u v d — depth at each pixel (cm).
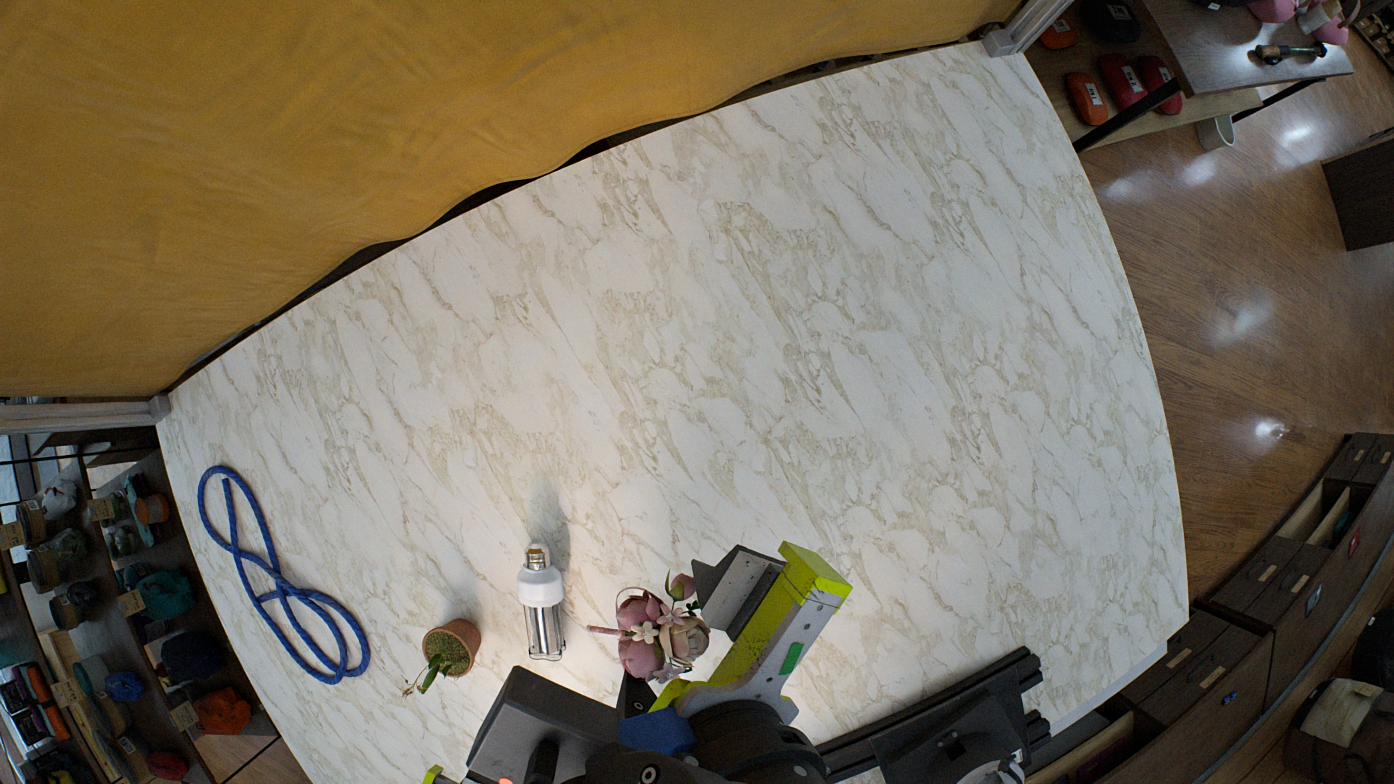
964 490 54.5
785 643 20.6
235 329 53.8
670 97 51.1
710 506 54.5
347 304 55.3
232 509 53.8
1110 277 55.3
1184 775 89.9
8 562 35.7
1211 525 139.3
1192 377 141.3
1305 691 81.3
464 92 36.3
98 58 12.7
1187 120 122.6
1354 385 140.9
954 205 55.6
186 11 15.4
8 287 18.1
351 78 29.4
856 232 55.4
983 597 54.0
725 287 55.2
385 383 54.9
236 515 54.3
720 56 46.1
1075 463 54.5
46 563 56.6
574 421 54.8
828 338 55.0
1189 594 138.4
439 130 41.1
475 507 54.5
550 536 54.4
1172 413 140.9
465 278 55.3
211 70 20.0
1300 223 143.7
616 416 54.8
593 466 54.6
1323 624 91.0
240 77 22.2
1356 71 149.0
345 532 54.3
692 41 42.0
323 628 53.8
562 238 55.4
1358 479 108.4
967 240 55.4
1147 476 54.4
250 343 55.1
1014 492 54.4
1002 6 52.5
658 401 54.8
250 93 23.9
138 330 39.0
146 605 79.9
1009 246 55.4
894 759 47.7
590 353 55.0
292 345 55.1
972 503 54.4
